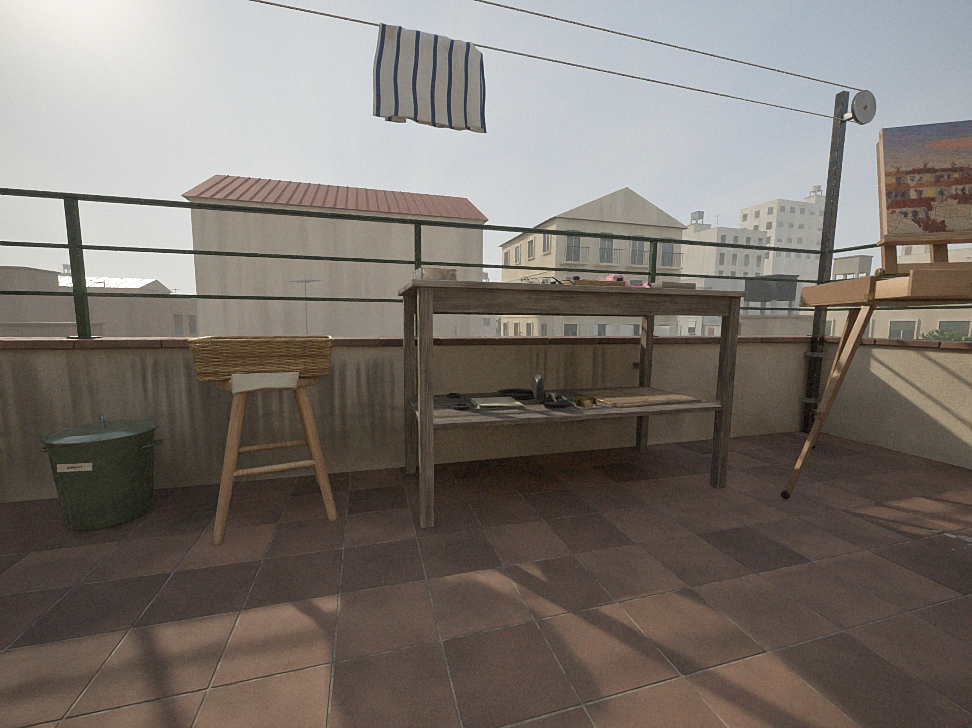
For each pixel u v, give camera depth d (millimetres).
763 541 1192
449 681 722
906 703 686
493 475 1681
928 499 1486
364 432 1709
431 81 1456
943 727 646
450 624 856
